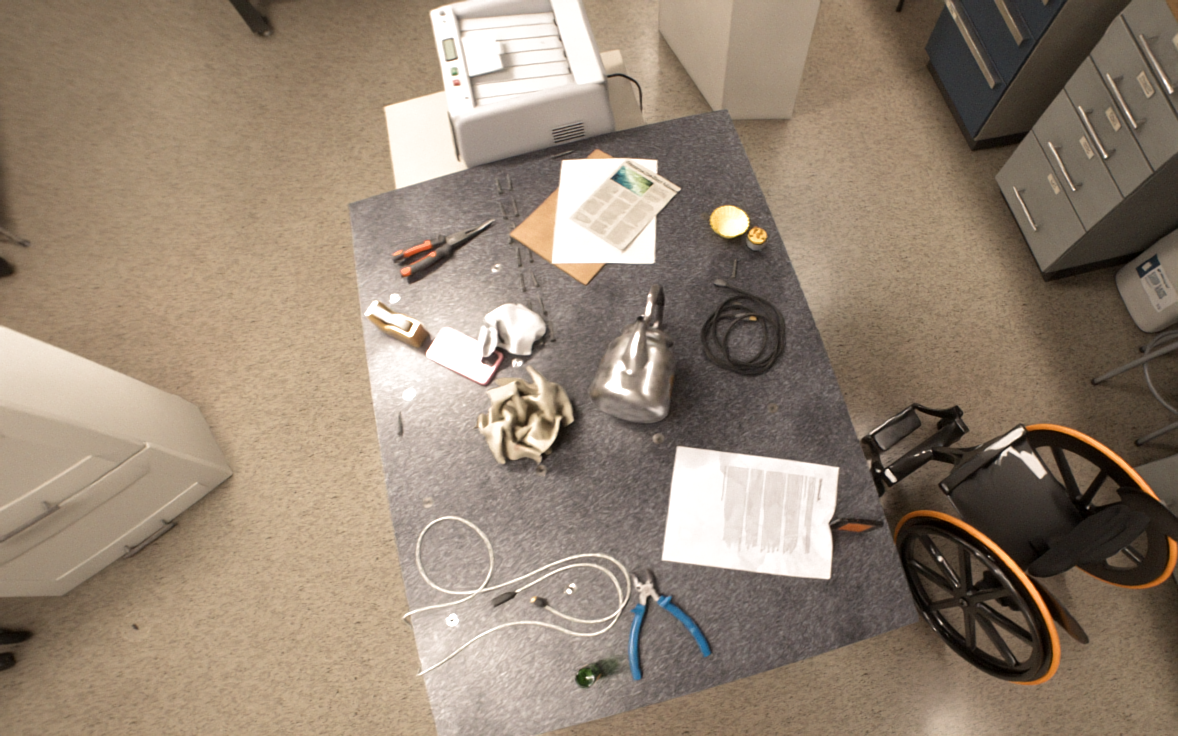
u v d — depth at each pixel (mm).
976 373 2089
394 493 1091
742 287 1184
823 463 1109
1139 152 1564
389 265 1193
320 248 2186
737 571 1067
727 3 1831
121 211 2224
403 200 1228
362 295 1179
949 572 1630
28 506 1521
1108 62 1581
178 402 1936
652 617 1049
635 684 1024
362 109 2332
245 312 2128
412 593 1053
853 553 1074
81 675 1840
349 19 2441
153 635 1870
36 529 1600
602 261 1189
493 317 1128
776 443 1116
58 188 2242
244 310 2130
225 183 2254
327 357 2087
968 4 2011
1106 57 1582
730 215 1209
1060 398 2073
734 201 1228
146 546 1934
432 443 1112
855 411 2053
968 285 2165
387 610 1900
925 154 2294
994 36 1941
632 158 1251
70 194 2237
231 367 2079
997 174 2131
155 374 2073
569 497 1092
